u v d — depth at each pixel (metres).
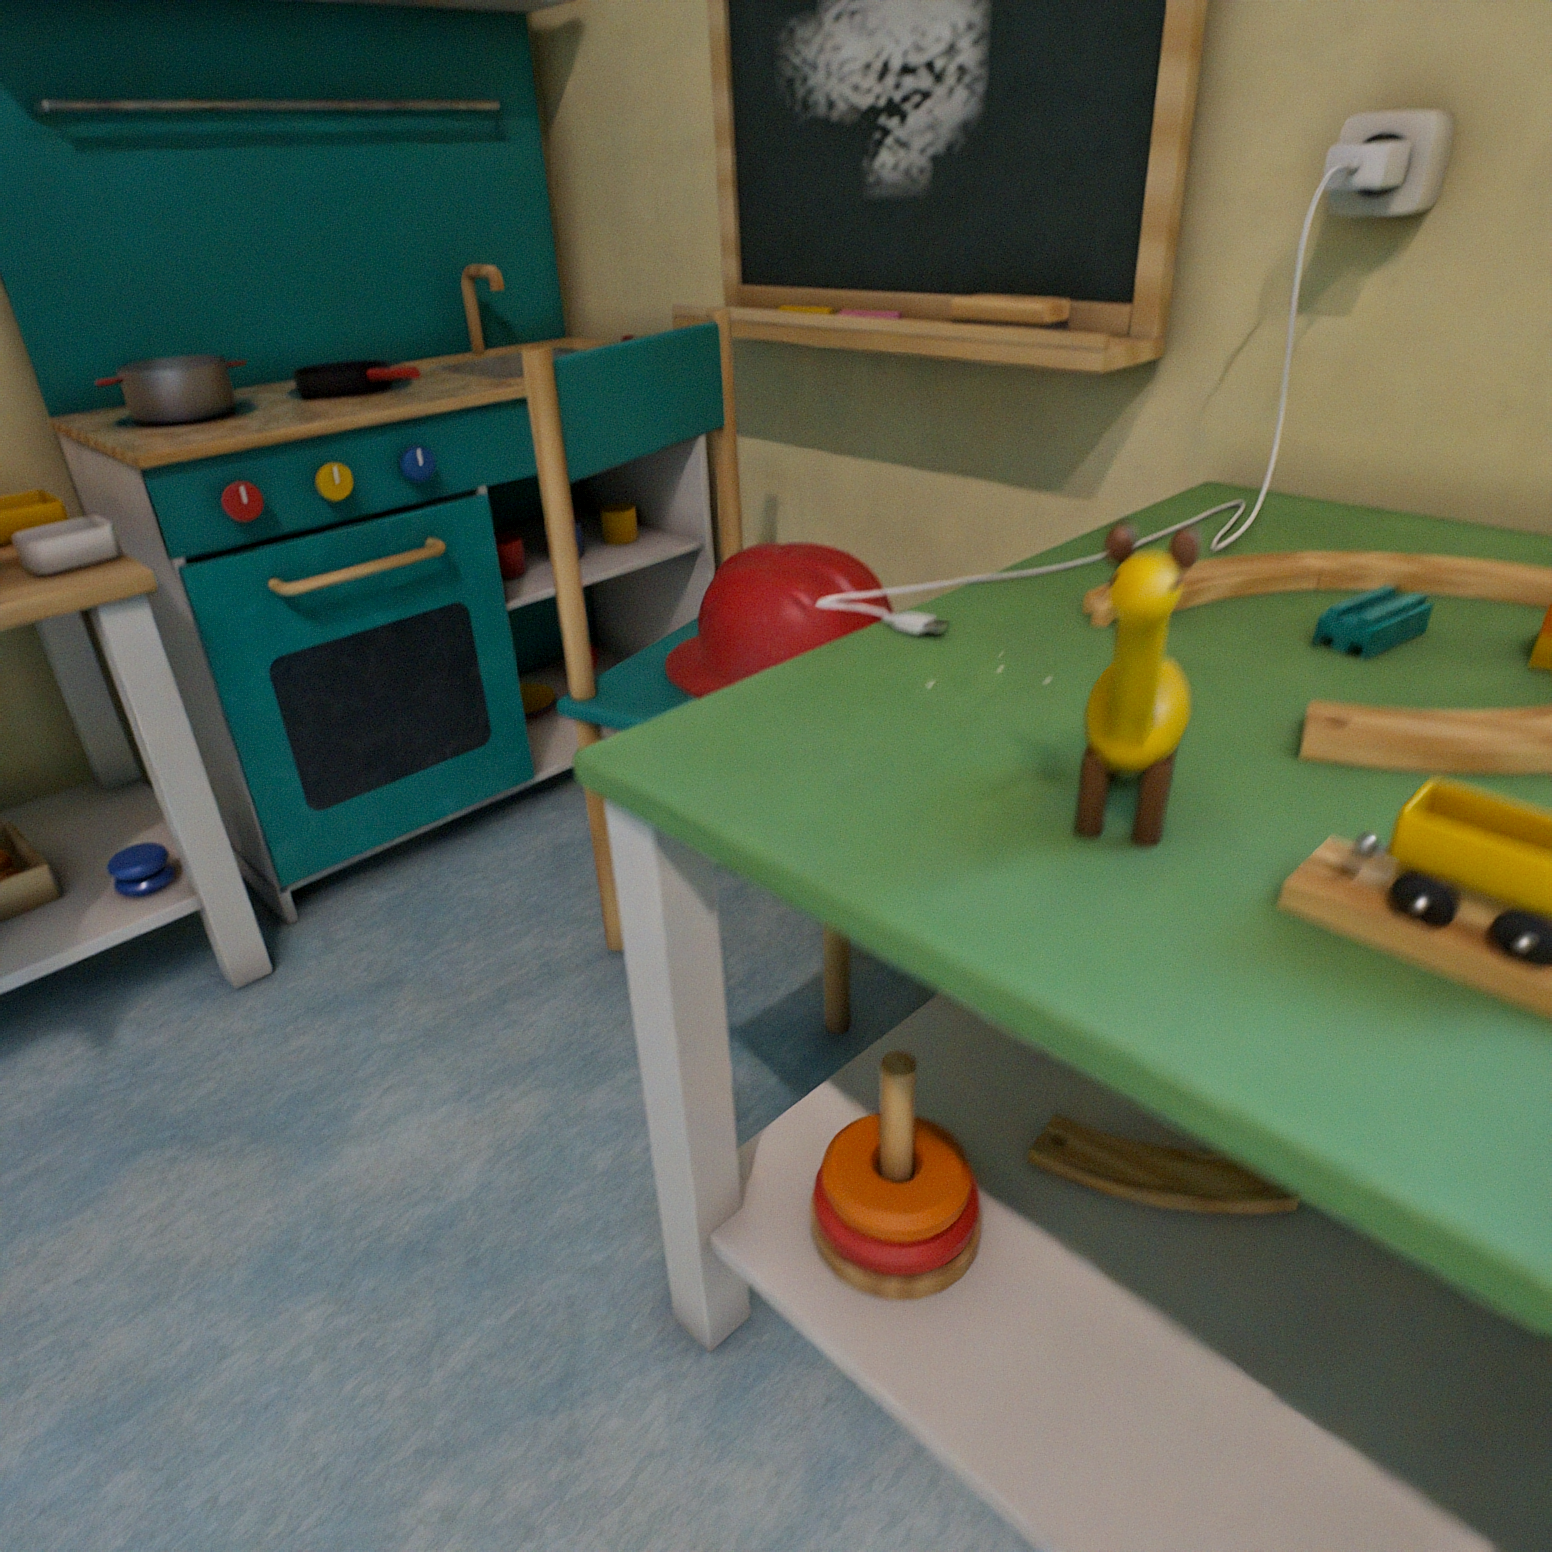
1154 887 0.426
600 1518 0.658
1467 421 0.806
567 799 1.426
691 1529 0.650
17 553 0.929
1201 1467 0.560
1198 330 0.923
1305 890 0.402
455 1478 0.682
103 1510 0.673
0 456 1.140
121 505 1.061
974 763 0.520
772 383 1.308
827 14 1.039
